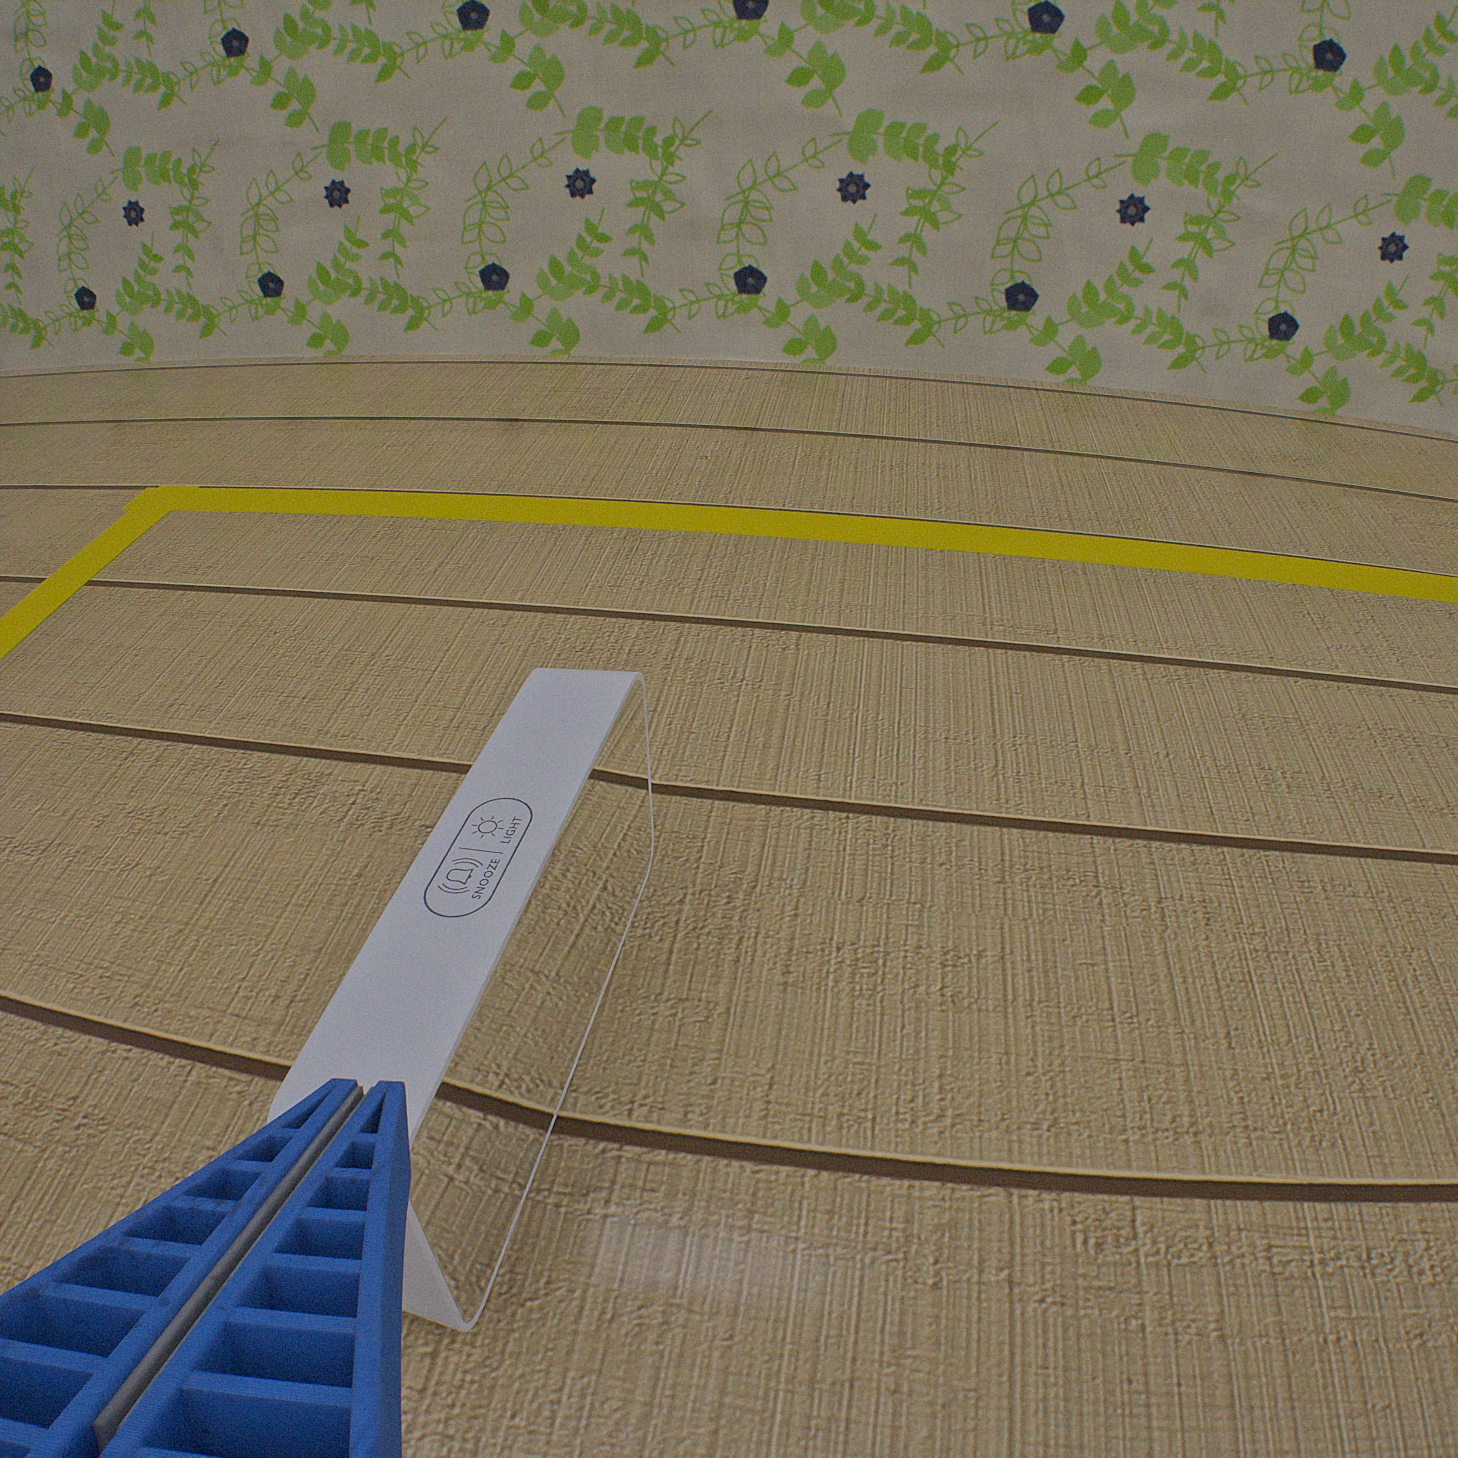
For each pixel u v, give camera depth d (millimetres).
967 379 711
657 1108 272
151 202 726
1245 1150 254
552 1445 202
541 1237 242
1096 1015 292
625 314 733
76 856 346
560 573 497
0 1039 282
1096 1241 237
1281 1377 204
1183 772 377
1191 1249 233
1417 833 347
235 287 760
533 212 699
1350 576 495
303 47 648
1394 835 346
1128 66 582
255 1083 276
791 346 729
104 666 442
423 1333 222
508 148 675
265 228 730
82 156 709
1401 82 548
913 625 458
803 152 650
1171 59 574
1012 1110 269
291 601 483
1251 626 457
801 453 606
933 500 556
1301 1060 275
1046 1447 198
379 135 680
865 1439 202
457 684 427
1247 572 497
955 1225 243
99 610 482
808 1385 213
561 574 496
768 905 330
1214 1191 245
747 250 694
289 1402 76
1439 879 328
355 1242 108
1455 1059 269
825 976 307
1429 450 639
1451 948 303
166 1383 75
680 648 445
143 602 487
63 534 552
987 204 650
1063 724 401
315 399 703
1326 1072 271
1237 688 419
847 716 407
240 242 738
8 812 364
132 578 506
